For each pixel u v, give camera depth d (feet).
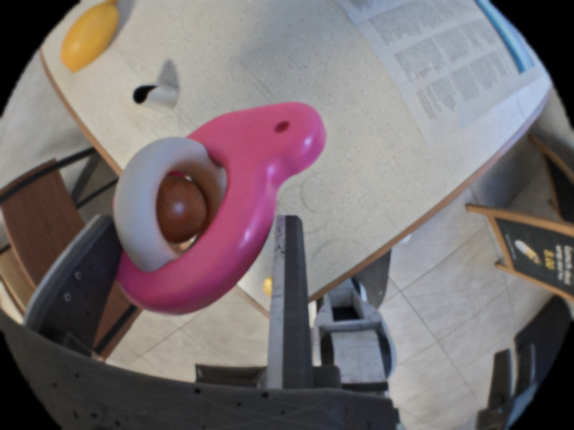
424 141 0.818
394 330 4.330
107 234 0.285
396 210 0.922
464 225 3.484
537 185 3.097
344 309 2.542
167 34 0.709
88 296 0.240
